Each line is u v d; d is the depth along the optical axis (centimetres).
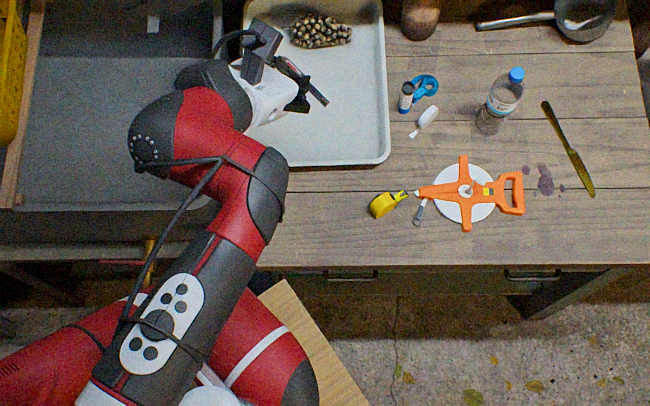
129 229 140.9
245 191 69.1
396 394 196.1
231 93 82.0
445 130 136.4
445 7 146.4
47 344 77.0
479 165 133.7
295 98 96.8
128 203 125.1
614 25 144.4
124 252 150.6
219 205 139.4
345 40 143.4
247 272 68.7
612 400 195.2
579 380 197.2
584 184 131.7
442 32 144.3
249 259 68.4
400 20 145.4
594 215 129.9
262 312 96.9
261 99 86.9
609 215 129.9
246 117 84.1
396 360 199.3
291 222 129.9
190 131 71.9
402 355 199.8
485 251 127.7
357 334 202.0
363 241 128.5
